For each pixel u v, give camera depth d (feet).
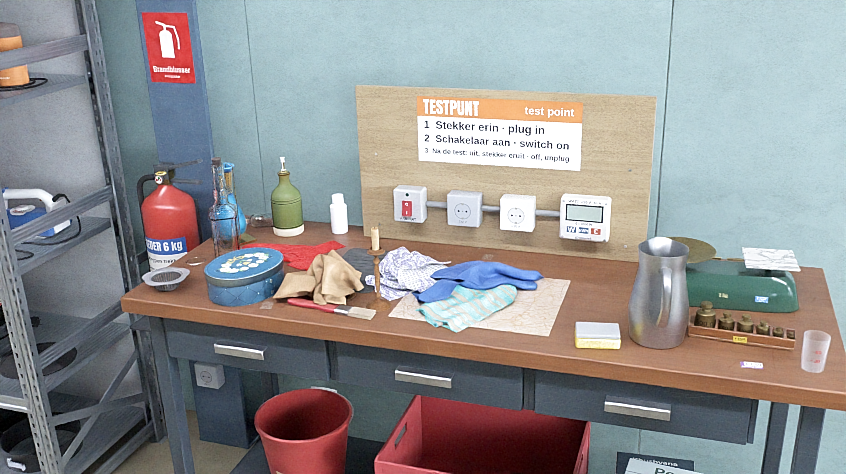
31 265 7.779
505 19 7.424
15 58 7.261
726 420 5.436
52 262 9.339
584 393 5.697
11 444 9.044
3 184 9.157
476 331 5.902
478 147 7.024
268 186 8.829
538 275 6.595
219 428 9.579
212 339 6.575
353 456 8.399
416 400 7.938
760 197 7.275
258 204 8.949
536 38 7.398
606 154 6.703
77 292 9.381
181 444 7.165
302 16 8.023
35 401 7.832
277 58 8.265
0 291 7.465
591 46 7.273
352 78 8.089
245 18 8.220
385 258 6.792
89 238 9.040
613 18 7.132
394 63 7.899
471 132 6.996
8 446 8.990
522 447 7.889
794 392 5.126
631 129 6.570
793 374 5.243
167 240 8.075
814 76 6.798
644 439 8.485
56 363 8.516
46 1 8.133
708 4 6.858
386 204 7.493
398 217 7.333
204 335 6.586
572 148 6.772
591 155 6.745
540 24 7.343
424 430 8.181
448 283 6.346
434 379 5.941
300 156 8.578
